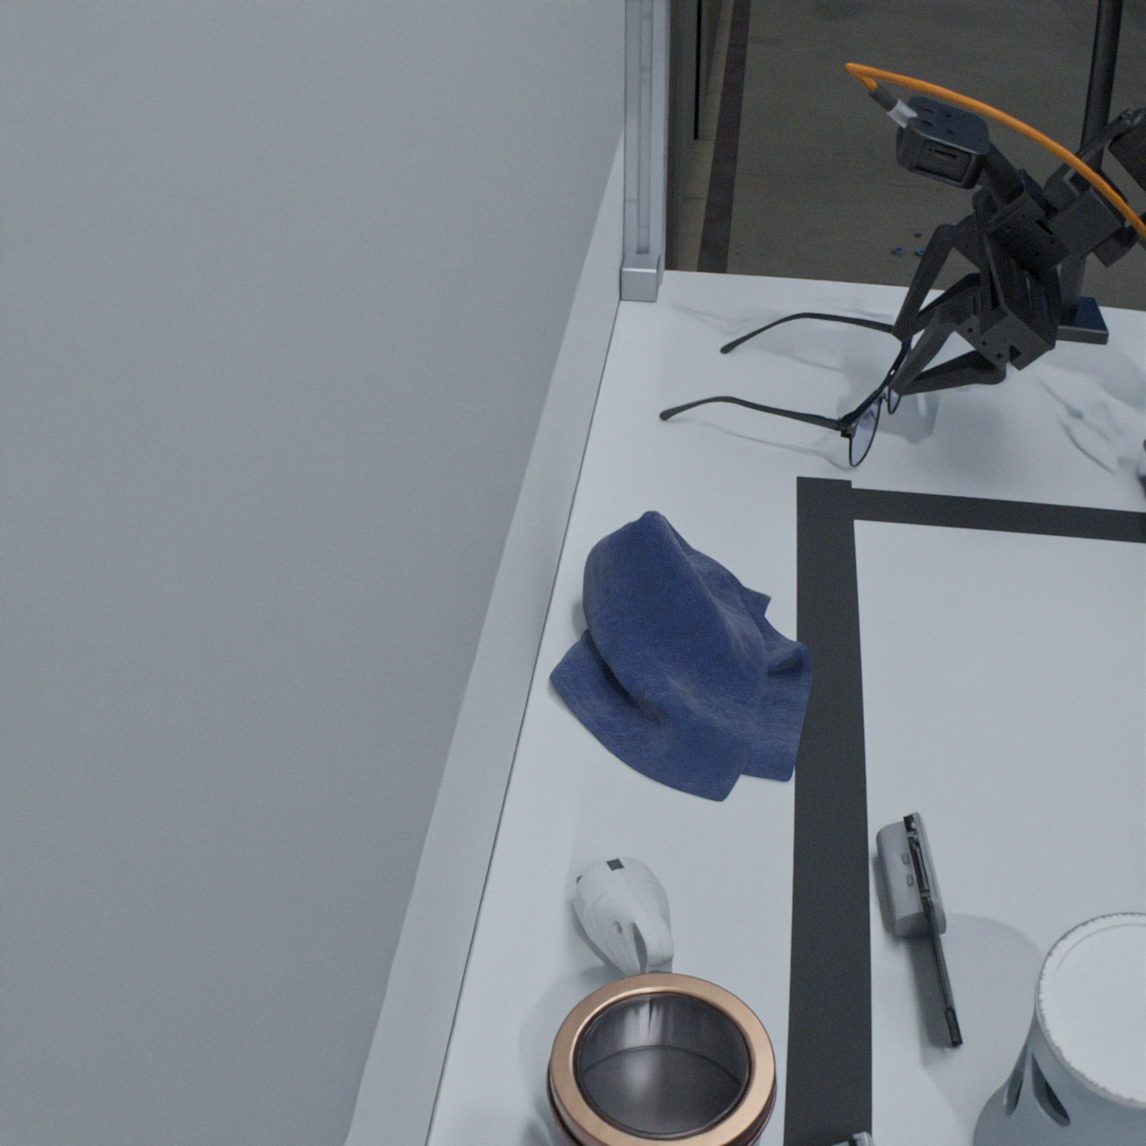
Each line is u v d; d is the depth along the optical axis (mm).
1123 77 3968
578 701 677
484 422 512
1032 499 817
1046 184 719
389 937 415
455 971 535
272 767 292
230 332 247
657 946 508
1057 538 786
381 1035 411
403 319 376
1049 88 3803
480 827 572
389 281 357
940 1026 529
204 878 254
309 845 323
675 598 677
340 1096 364
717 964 558
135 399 208
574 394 788
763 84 3721
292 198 273
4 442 169
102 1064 209
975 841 606
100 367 195
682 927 574
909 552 776
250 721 275
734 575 742
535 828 619
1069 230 708
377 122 330
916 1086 508
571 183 704
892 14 4416
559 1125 459
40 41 163
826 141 3348
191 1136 250
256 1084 290
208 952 257
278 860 299
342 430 326
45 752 187
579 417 823
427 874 467
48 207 173
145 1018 227
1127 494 822
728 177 3139
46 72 166
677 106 2360
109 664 207
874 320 1000
